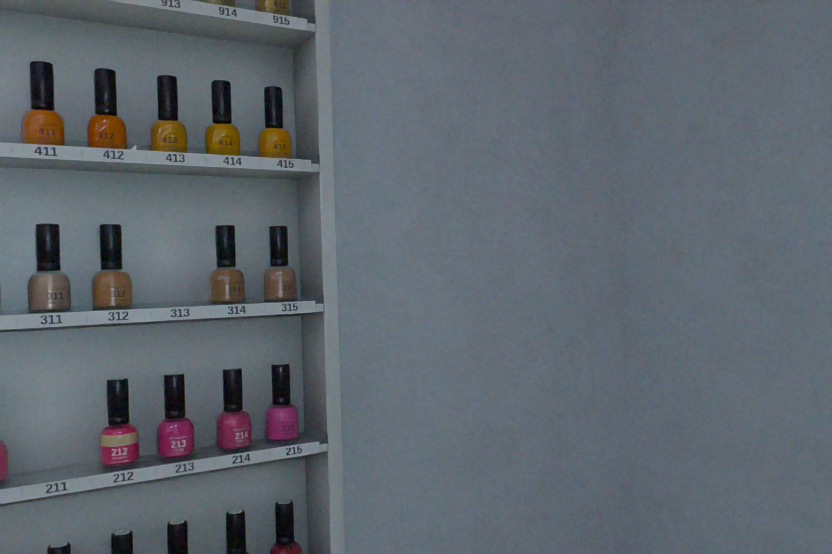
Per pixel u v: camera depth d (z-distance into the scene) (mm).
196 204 702
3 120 622
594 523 974
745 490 852
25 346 628
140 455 674
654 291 960
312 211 721
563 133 955
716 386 882
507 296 906
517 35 918
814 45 768
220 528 710
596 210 983
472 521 875
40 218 635
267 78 740
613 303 996
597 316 981
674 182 928
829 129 756
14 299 624
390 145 825
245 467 724
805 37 776
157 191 684
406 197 835
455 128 869
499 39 904
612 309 995
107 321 605
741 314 850
